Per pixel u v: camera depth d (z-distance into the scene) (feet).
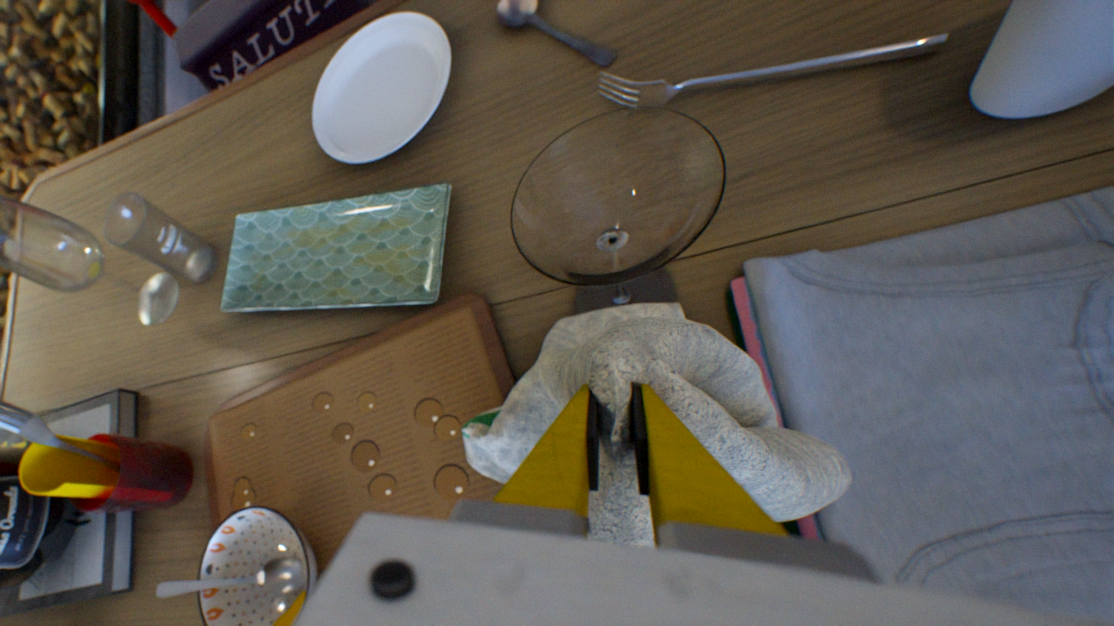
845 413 1.261
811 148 1.444
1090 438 1.133
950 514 1.171
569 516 0.304
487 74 1.921
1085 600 1.103
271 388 2.002
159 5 4.744
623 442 0.485
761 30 1.562
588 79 1.748
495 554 0.248
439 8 2.080
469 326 1.696
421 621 0.219
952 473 1.182
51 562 2.153
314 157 2.211
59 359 2.666
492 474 1.538
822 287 1.330
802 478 0.732
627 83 1.605
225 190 2.411
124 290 2.571
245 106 2.466
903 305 1.267
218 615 1.708
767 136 1.492
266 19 3.146
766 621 0.202
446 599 0.228
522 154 1.790
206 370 2.222
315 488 1.818
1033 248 1.231
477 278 1.761
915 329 1.250
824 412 1.270
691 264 1.493
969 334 1.218
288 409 1.944
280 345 2.076
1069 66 1.159
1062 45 1.125
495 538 0.258
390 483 1.698
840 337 1.294
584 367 0.646
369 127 2.112
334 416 1.848
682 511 0.316
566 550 0.244
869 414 1.246
